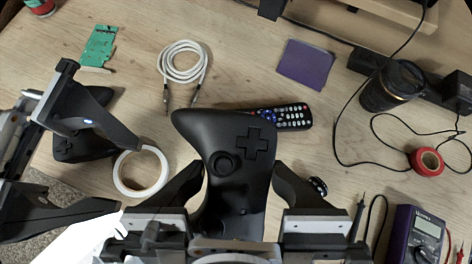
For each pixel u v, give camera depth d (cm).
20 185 14.6
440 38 46.2
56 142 37.4
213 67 49.7
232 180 18.5
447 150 46.6
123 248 13.7
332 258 13.7
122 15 53.2
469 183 44.4
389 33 50.1
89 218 15.4
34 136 16.5
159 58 49.0
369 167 44.1
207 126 18.5
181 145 43.1
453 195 43.3
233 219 18.5
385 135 46.8
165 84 46.3
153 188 38.2
